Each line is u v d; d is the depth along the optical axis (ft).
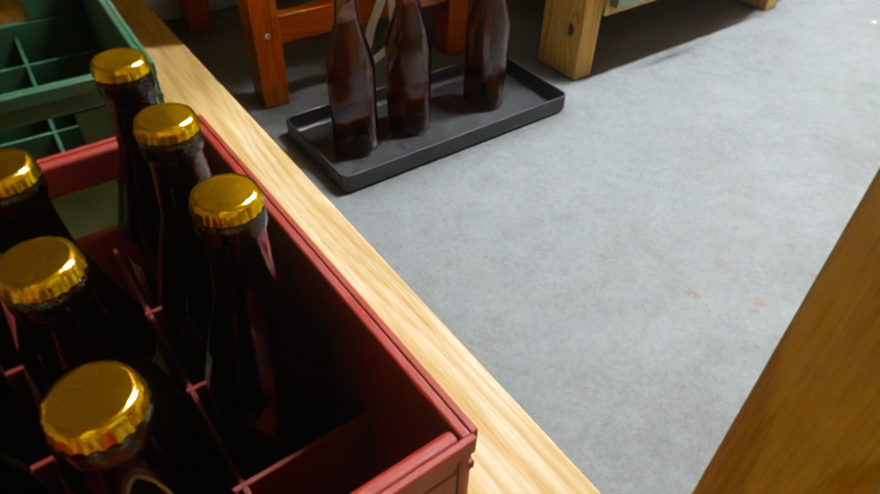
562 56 3.467
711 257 2.465
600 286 2.336
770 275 2.401
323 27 3.118
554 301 2.275
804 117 3.251
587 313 2.237
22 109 1.493
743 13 4.202
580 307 2.257
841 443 0.695
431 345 1.680
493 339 2.141
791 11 4.248
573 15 3.293
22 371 1.220
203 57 3.555
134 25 3.041
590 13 3.243
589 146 3.006
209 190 0.861
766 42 3.888
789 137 3.109
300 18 3.022
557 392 1.993
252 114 3.134
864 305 0.614
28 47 2.268
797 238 2.561
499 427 1.507
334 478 1.217
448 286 2.315
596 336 2.162
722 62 3.677
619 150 2.988
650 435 1.891
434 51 3.683
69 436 0.591
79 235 1.749
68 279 0.751
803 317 0.674
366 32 3.843
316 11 3.050
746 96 3.394
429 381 0.919
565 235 2.537
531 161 2.904
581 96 3.348
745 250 2.500
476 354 2.093
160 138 0.968
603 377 2.039
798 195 2.770
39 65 2.101
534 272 2.380
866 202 0.577
